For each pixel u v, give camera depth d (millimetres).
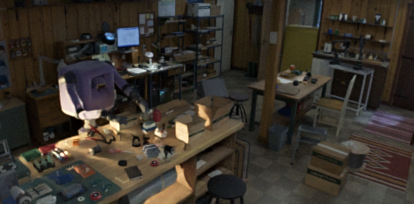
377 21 5869
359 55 5532
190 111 3216
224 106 2793
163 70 5359
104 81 2796
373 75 5805
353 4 6184
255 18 7575
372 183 3602
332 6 6474
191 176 2679
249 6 7741
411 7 5482
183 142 2586
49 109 4081
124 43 4884
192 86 6548
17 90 4251
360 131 5002
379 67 5697
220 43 7817
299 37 7338
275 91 4447
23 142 4096
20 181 1965
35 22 4212
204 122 2630
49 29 4403
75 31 4739
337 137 4777
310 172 3514
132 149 2446
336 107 4731
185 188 2735
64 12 4519
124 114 2875
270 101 4301
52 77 4629
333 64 5757
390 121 5415
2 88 3839
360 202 3264
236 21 8115
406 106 5986
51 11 4356
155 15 5934
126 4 5354
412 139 4513
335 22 6522
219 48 7835
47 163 2175
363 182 3625
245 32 8026
